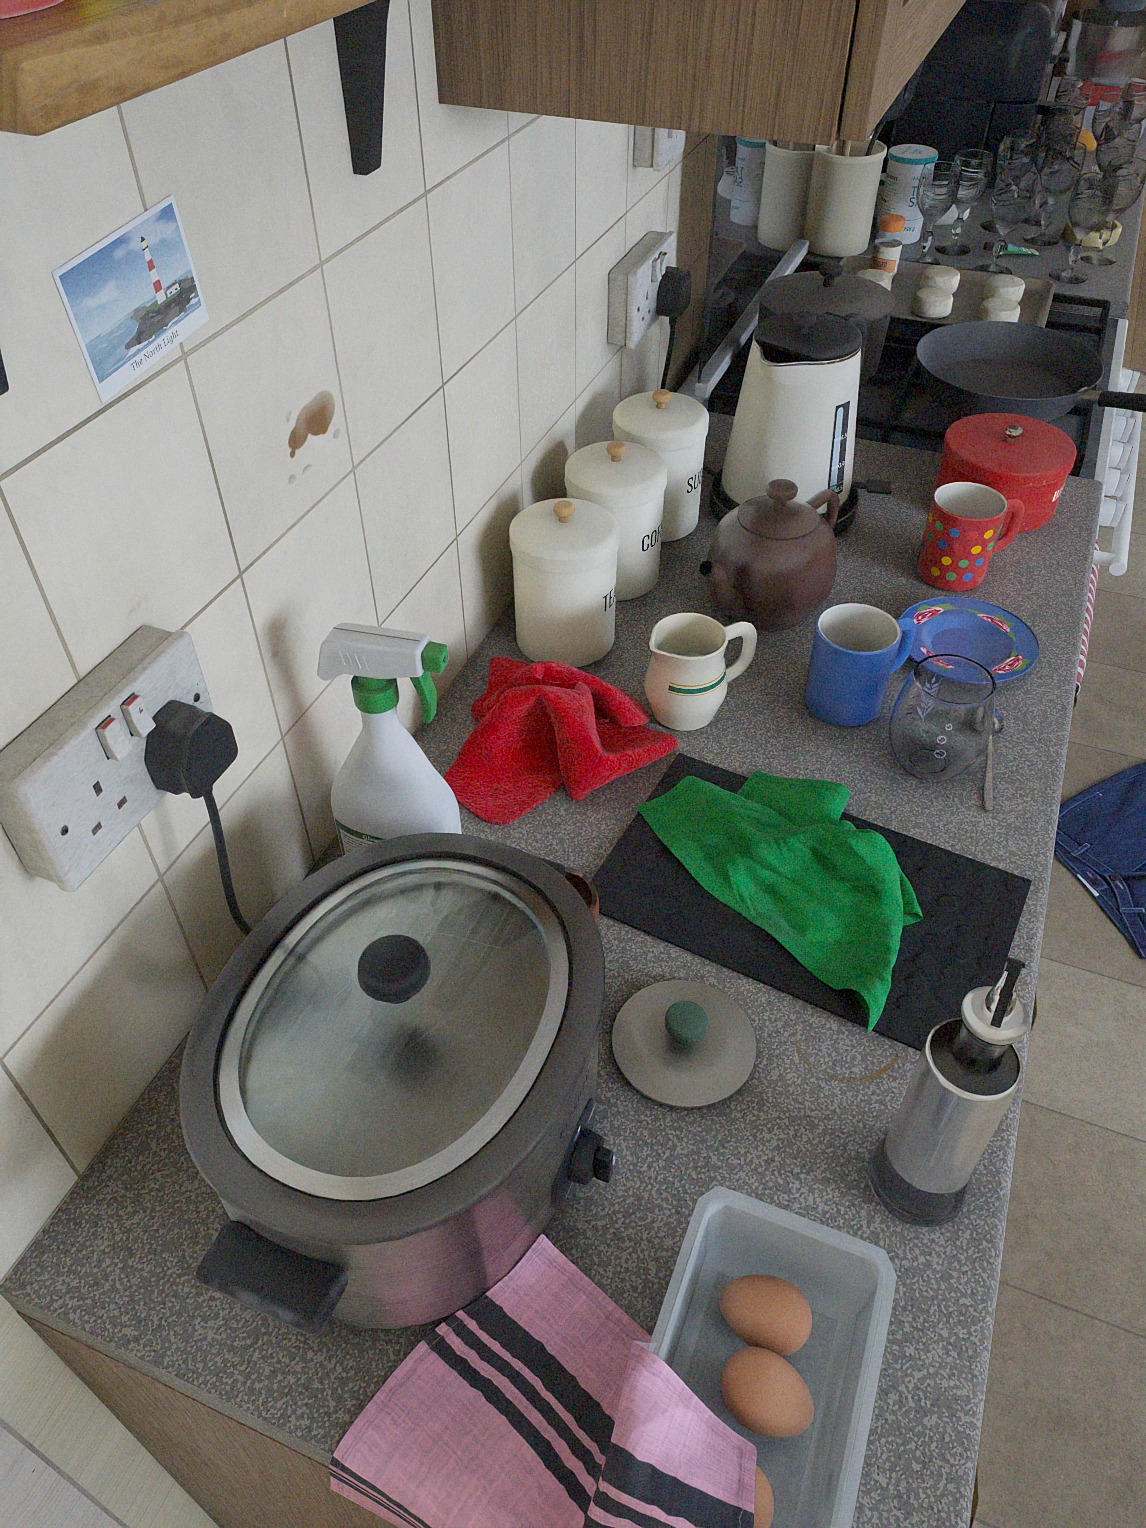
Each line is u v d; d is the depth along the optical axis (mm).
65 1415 843
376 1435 652
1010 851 975
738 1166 771
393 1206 588
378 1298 639
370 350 831
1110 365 1699
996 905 927
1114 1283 1594
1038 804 1015
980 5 1978
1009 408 1451
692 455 1259
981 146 2090
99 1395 860
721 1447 608
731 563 1145
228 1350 690
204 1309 707
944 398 1501
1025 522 1321
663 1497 571
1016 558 1296
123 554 643
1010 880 946
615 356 1346
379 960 644
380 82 718
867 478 1428
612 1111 801
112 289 583
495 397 1058
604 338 1294
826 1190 758
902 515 1365
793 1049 836
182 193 613
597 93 784
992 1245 732
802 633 1199
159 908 769
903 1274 719
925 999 862
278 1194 593
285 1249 610
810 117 743
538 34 774
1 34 299
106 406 601
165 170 597
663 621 1060
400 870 754
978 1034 609
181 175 609
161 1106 807
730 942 902
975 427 1349
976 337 1610
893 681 1140
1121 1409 1481
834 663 1040
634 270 1245
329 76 704
